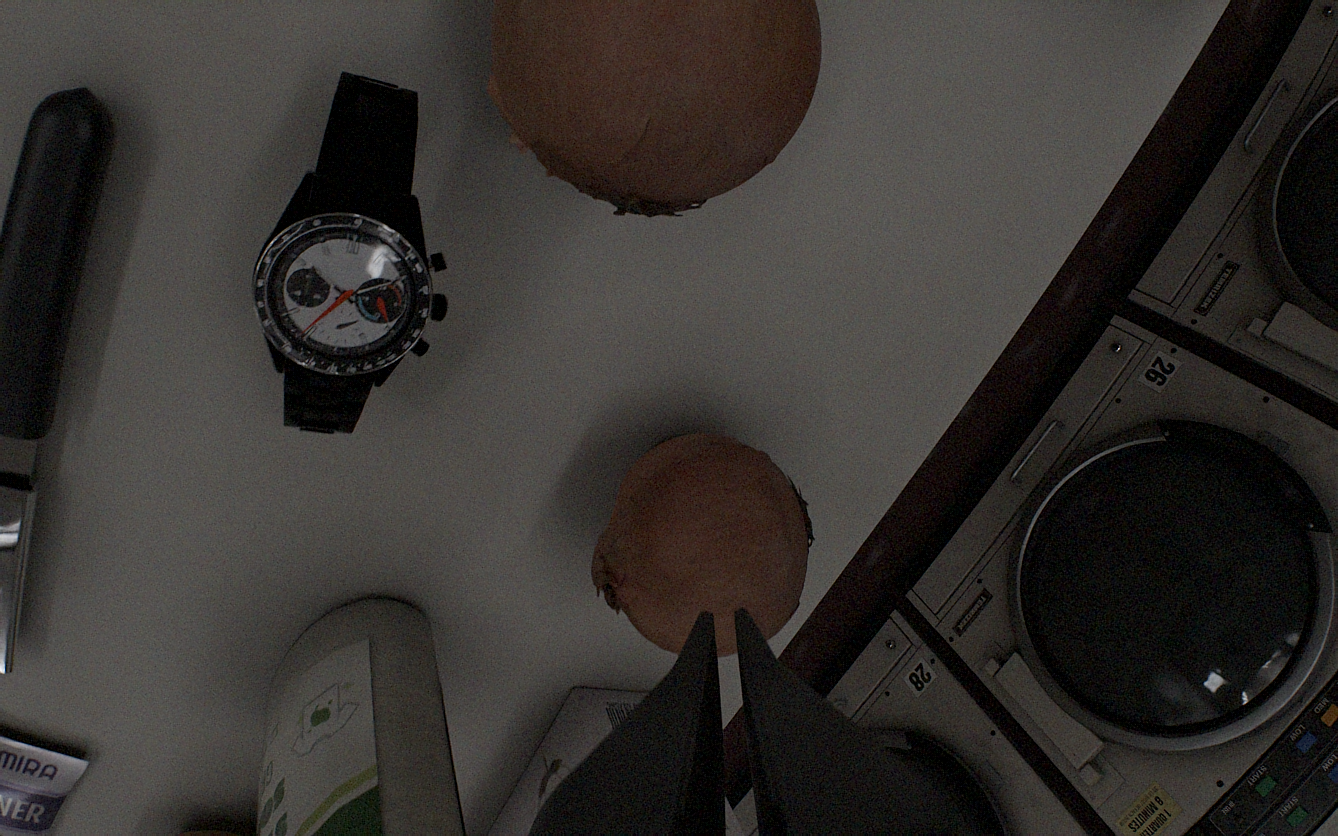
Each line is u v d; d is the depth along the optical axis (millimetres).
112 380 190
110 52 154
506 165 202
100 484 202
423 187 197
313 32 169
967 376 311
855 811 89
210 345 196
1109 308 1580
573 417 250
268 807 209
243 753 272
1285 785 1039
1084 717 1314
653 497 223
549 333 232
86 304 179
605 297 233
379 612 248
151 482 208
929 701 1640
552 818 94
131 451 202
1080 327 1639
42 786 236
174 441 205
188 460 209
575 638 304
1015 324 306
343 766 197
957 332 296
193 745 261
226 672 251
